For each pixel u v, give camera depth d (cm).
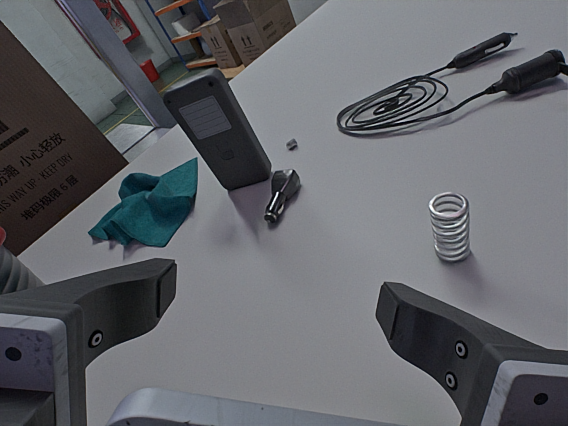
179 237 42.2
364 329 24.1
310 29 85.7
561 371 6.4
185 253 39.3
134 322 10.9
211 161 41.4
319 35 78.8
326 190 37.0
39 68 67.6
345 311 25.7
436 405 19.1
